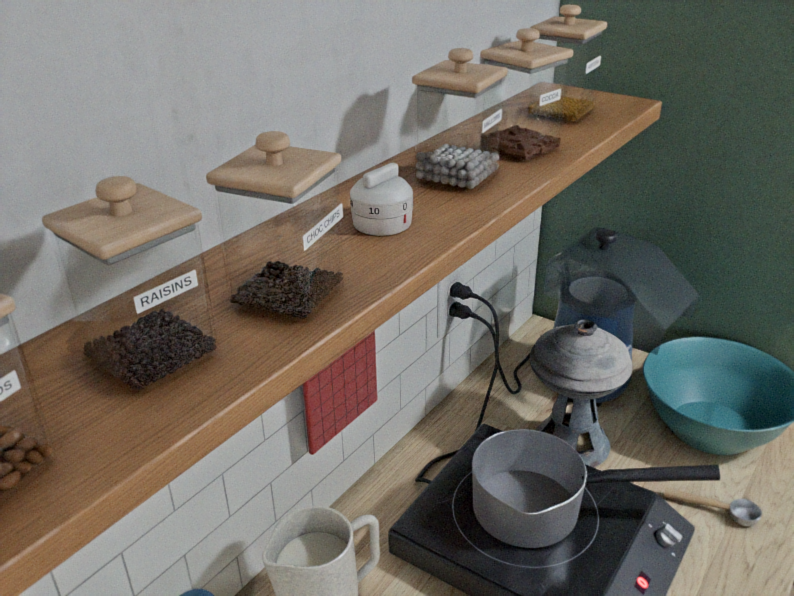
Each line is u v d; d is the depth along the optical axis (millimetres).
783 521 1156
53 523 503
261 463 1017
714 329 1437
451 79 894
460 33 1119
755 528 1145
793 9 1141
